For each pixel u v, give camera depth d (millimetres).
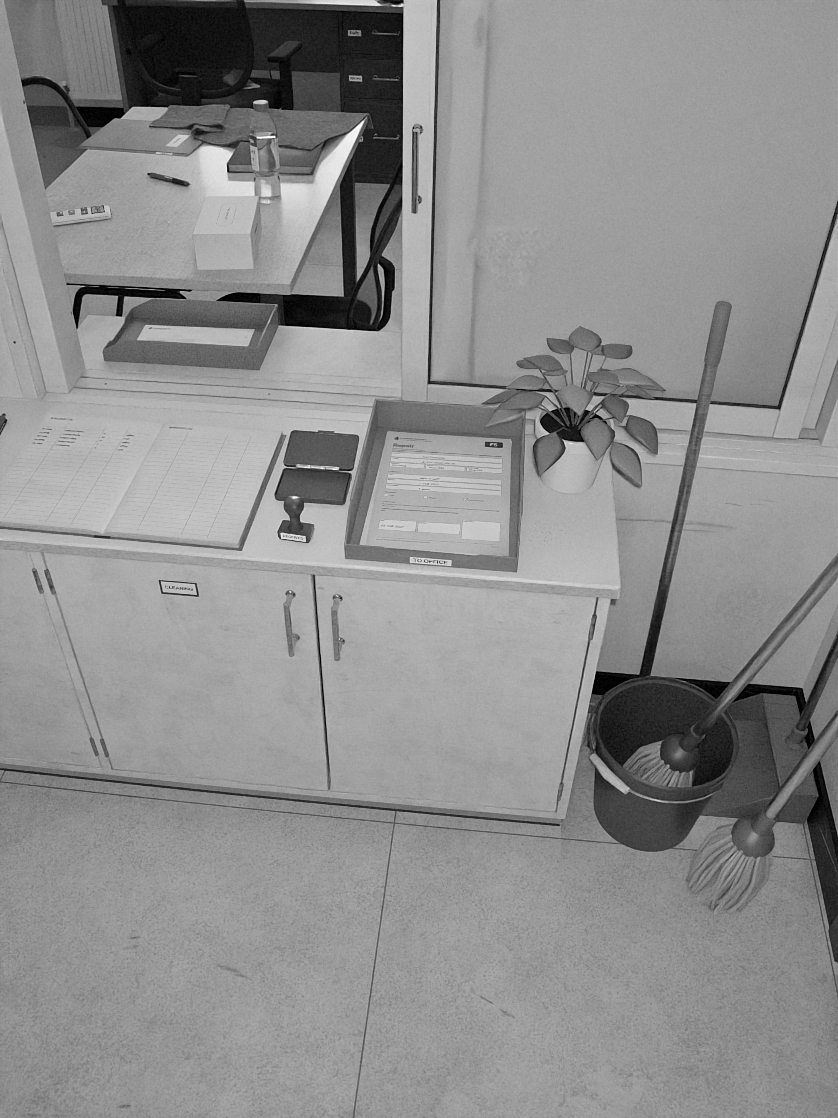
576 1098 1500
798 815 1865
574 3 1259
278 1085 1507
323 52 4487
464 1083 1515
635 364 1608
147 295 2648
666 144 1368
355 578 1437
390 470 1566
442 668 1550
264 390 1753
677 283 1506
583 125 1363
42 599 1537
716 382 1614
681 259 1479
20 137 1473
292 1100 1491
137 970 1642
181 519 1459
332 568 1411
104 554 1438
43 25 4579
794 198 1399
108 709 1710
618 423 1677
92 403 1714
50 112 2681
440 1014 1598
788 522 1737
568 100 1342
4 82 1408
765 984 1641
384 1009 1603
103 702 1698
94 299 3463
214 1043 1554
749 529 1757
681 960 1673
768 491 1697
